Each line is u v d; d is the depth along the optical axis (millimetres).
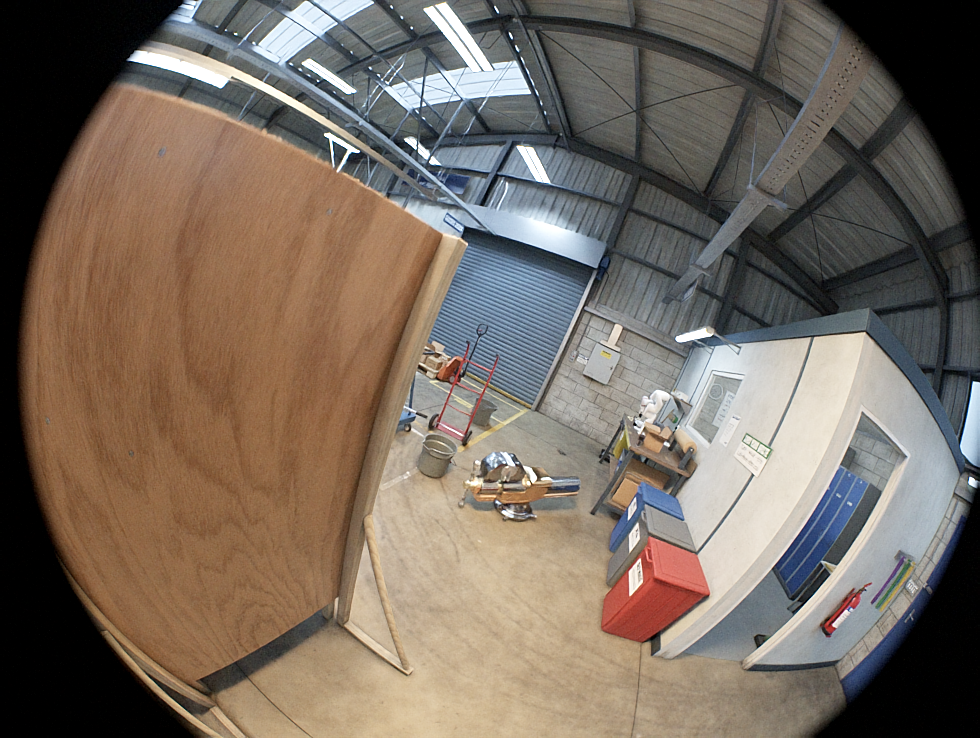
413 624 1117
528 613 1448
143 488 180
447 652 1015
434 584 1449
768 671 754
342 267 439
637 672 1042
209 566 304
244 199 235
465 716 656
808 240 3273
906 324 1436
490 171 6143
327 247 393
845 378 893
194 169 151
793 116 1329
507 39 2865
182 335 227
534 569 1876
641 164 4993
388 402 691
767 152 2479
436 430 3452
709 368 3480
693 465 2568
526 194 6090
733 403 2354
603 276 5614
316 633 801
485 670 964
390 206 461
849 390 836
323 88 3904
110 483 116
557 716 720
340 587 854
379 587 775
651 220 5207
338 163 7893
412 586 1369
